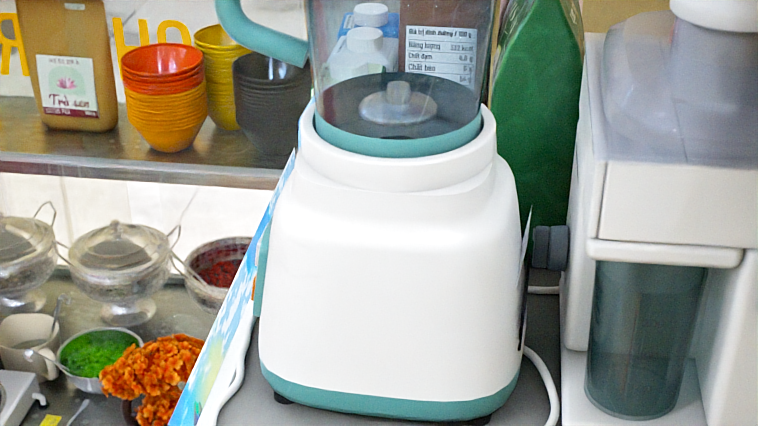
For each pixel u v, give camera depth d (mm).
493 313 720
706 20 647
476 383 738
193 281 2091
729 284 685
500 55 862
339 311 721
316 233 702
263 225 1036
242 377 807
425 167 677
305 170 711
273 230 730
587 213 662
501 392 755
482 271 701
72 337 2086
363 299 713
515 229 749
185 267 2123
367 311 717
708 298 748
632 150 752
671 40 1177
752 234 639
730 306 678
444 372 731
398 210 689
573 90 837
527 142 866
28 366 2048
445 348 722
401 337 721
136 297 2156
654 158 742
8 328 2107
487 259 701
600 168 629
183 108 1886
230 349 879
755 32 642
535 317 874
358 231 696
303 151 721
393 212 691
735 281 669
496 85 843
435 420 756
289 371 758
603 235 653
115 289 2126
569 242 803
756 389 700
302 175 705
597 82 719
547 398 791
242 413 781
